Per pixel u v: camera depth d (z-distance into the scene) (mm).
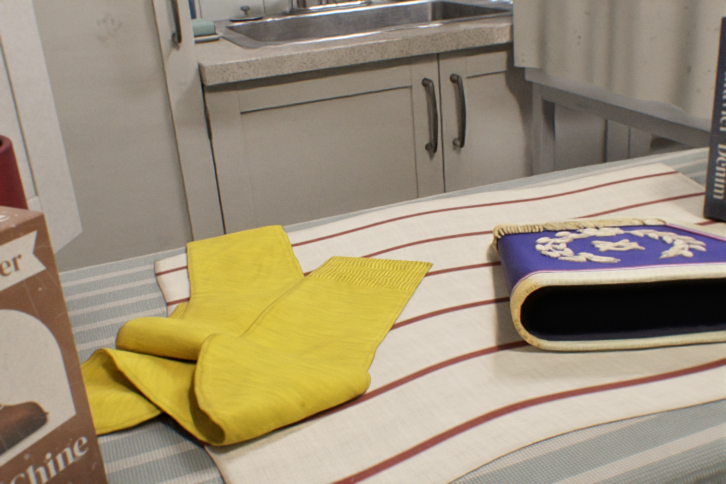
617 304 436
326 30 1970
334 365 383
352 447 343
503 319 439
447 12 2021
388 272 502
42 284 289
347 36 1548
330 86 1498
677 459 321
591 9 1314
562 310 434
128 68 1365
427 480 319
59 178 911
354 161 1571
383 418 362
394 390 382
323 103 1511
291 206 1551
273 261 532
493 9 1815
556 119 1714
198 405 372
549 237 489
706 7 1054
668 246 448
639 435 337
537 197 614
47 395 296
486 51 1595
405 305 461
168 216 1468
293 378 366
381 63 1521
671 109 1202
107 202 1420
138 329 412
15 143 835
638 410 352
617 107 1337
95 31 1328
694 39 1085
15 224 277
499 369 392
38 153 871
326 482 323
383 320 444
